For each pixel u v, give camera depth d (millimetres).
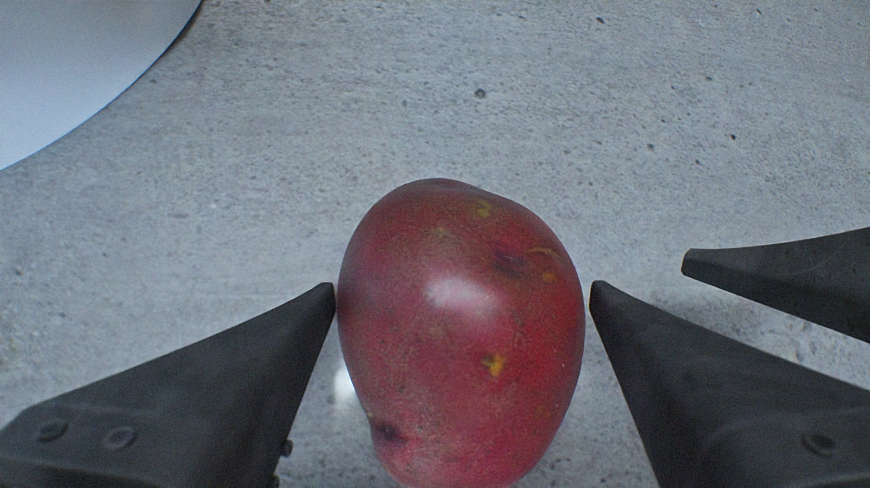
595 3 240
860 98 253
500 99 209
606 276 188
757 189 215
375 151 192
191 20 201
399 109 200
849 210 221
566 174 201
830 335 195
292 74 199
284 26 207
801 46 258
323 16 211
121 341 154
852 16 282
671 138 217
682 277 193
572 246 191
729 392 69
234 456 69
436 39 216
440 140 198
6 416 140
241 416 74
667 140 216
